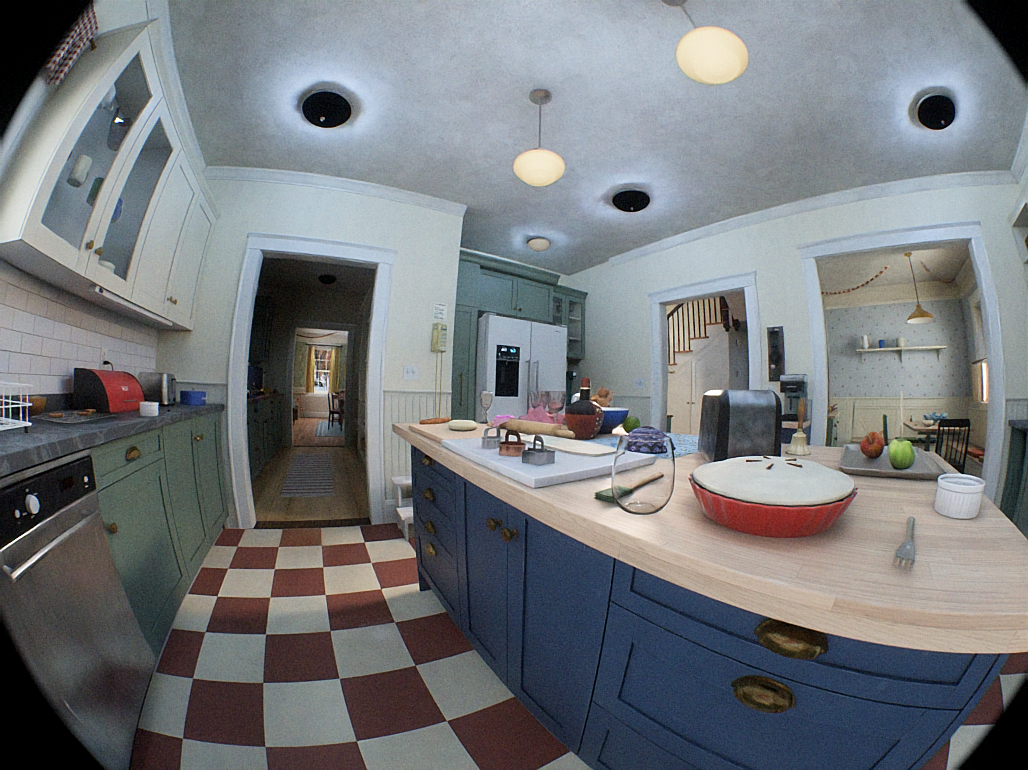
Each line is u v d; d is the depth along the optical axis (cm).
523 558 67.7
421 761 46.0
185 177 90.1
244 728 32.5
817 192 168.9
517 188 239.2
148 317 92.0
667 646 35.7
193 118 85.3
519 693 66.3
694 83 112.1
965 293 152.7
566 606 55.9
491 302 322.0
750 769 16.4
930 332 222.8
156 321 102.2
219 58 56.9
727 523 32.9
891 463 41.6
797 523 26.3
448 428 120.7
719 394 61.6
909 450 37.0
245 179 159.9
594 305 406.7
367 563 163.7
